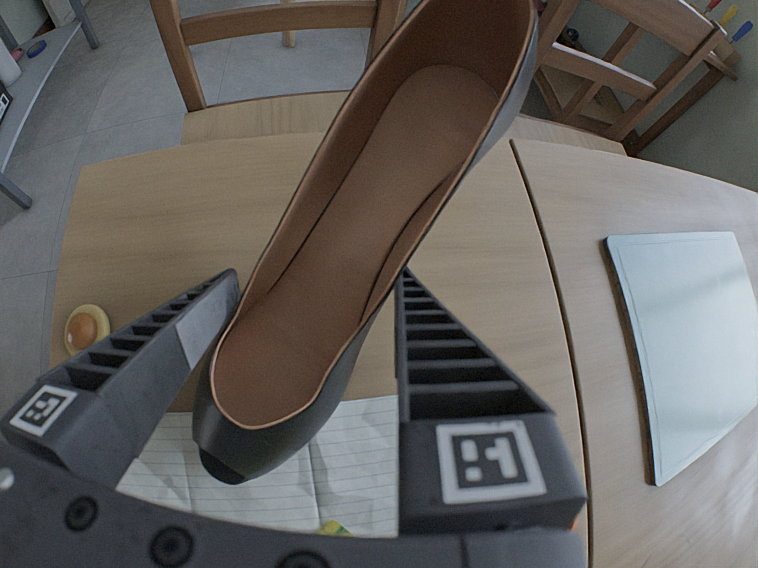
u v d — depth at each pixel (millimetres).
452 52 133
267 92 1167
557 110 1103
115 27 1217
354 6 458
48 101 1032
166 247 201
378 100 135
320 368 185
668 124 1005
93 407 72
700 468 210
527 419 67
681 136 1007
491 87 137
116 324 182
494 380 89
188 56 466
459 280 223
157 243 201
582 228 254
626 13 401
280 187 224
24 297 808
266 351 183
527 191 259
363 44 1326
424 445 64
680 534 189
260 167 227
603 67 538
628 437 209
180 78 497
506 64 125
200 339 132
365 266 165
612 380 220
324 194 155
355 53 1299
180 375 117
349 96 110
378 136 142
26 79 833
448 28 120
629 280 241
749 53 575
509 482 54
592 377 218
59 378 84
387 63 118
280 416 173
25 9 882
